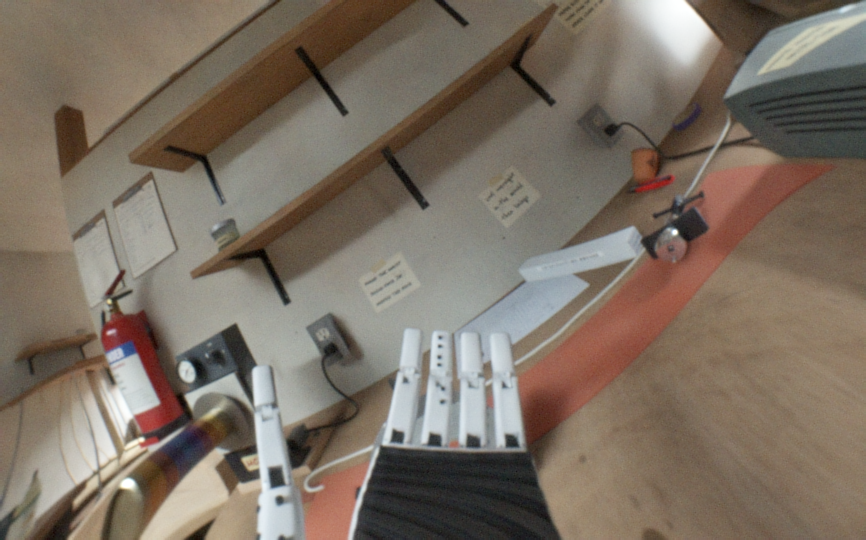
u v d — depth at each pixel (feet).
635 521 0.465
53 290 6.307
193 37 4.983
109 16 3.819
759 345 0.537
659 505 0.464
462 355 0.536
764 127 0.835
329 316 2.363
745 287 0.623
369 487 0.270
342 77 3.214
